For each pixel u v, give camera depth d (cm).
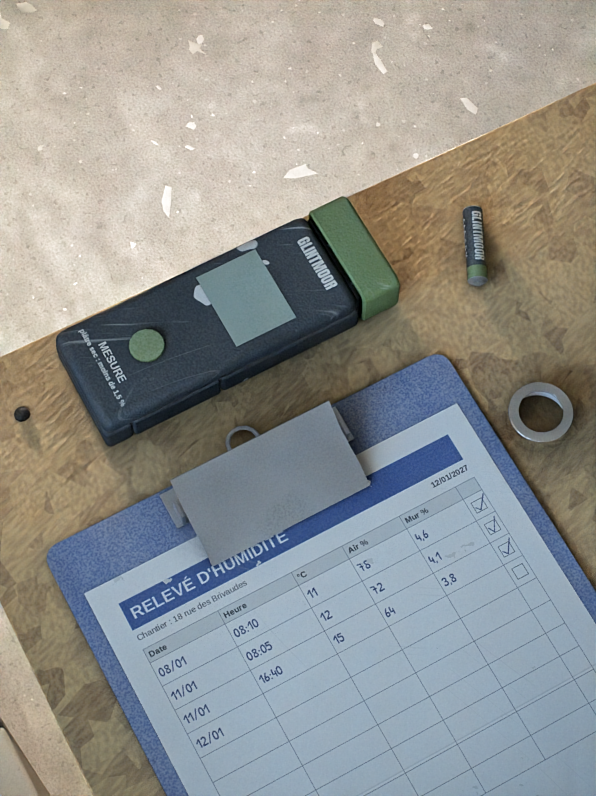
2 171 188.0
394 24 195.2
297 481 90.2
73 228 185.4
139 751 86.1
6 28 194.9
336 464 90.5
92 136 189.7
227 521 89.4
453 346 94.4
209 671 87.3
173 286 92.6
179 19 195.4
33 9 195.8
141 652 87.6
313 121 190.4
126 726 86.6
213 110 190.9
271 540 89.9
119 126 190.2
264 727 86.2
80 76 192.6
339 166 188.3
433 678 87.2
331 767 85.5
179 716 86.4
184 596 88.8
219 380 92.0
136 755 86.0
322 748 85.9
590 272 96.1
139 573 89.2
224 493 89.7
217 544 89.1
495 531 90.1
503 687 87.0
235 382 92.9
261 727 86.2
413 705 86.7
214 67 193.0
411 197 97.9
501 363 94.0
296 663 87.5
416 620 88.3
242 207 186.4
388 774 85.4
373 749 85.8
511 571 89.3
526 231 97.1
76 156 188.7
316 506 90.2
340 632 88.1
